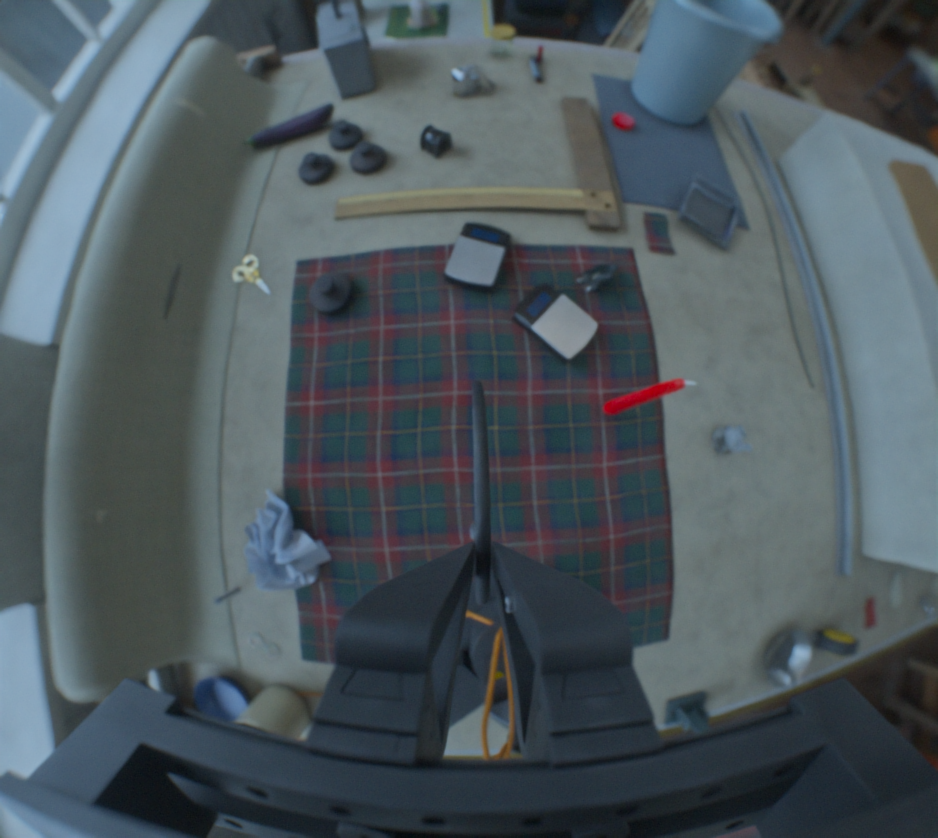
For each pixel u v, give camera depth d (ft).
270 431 1.649
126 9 1.837
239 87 1.835
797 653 1.466
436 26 2.636
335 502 1.601
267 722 1.151
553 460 1.656
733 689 1.463
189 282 1.709
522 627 0.235
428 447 1.653
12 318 1.472
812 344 1.807
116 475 1.273
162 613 1.352
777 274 1.878
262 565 1.515
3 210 1.405
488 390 1.701
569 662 0.180
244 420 1.654
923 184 1.424
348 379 1.694
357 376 1.698
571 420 1.687
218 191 1.831
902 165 1.437
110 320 1.273
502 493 1.628
